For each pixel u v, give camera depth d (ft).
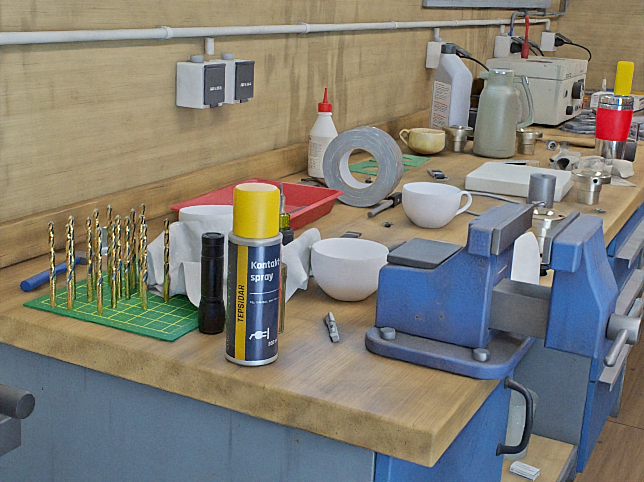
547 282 4.281
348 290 3.795
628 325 3.106
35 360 3.605
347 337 3.478
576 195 6.225
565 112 9.582
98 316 3.535
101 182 4.735
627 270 8.035
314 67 6.674
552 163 6.898
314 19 6.548
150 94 4.980
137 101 4.889
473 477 4.036
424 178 6.528
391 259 3.346
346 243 4.052
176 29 4.983
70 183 4.523
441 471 3.531
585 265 3.016
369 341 3.335
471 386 3.104
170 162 5.255
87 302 3.680
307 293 3.953
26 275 3.996
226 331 3.199
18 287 3.839
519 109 9.227
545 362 7.506
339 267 3.751
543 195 5.597
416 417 2.853
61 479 3.691
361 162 6.954
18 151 4.172
